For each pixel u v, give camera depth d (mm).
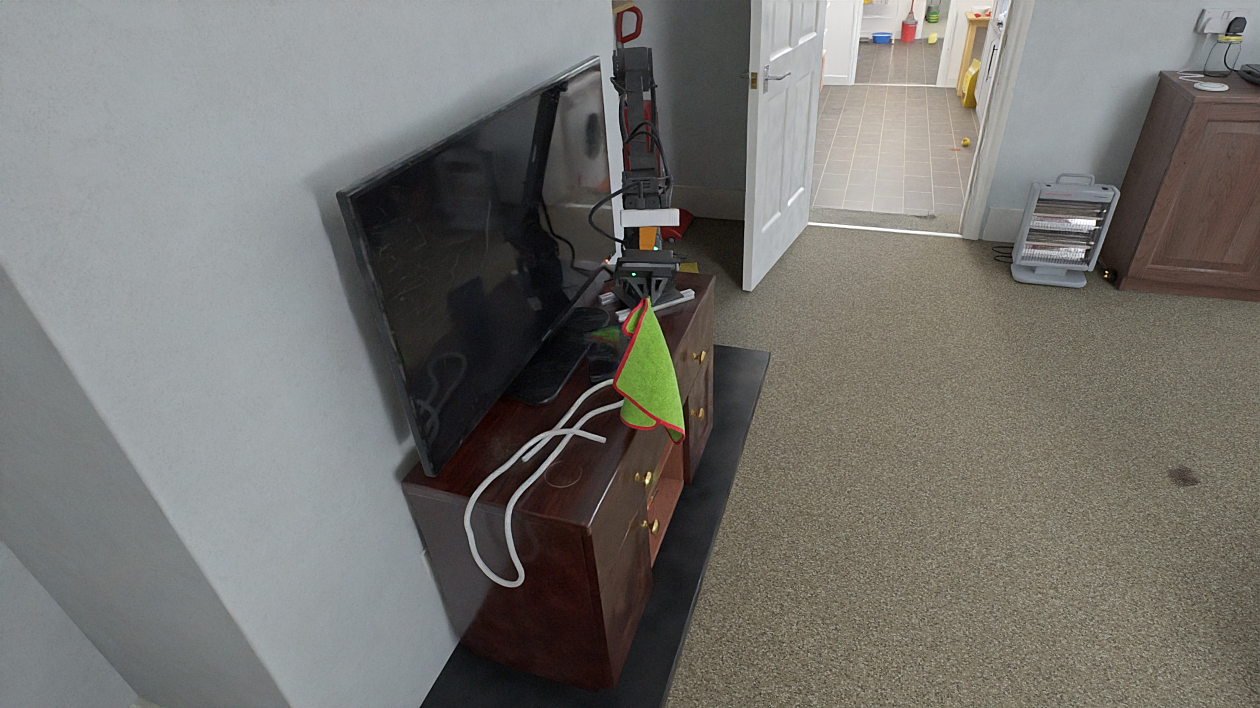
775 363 2487
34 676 1166
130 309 752
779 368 2459
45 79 646
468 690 1462
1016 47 2774
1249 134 2345
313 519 1066
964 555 1732
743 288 2939
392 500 1255
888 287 2911
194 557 874
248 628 971
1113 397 2220
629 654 1513
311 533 1066
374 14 1044
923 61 8449
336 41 980
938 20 10948
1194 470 1932
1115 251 2878
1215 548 1708
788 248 3282
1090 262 2773
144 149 743
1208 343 2443
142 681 1286
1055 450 2030
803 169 3220
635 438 1279
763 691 1465
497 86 1406
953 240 3259
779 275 3055
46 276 669
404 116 1143
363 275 940
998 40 5235
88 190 695
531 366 1453
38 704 1178
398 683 1353
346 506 1136
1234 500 1833
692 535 1787
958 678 1465
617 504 1239
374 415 1174
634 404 1188
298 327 985
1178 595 1603
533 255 1388
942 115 6429
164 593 981
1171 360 2370
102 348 729
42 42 640
